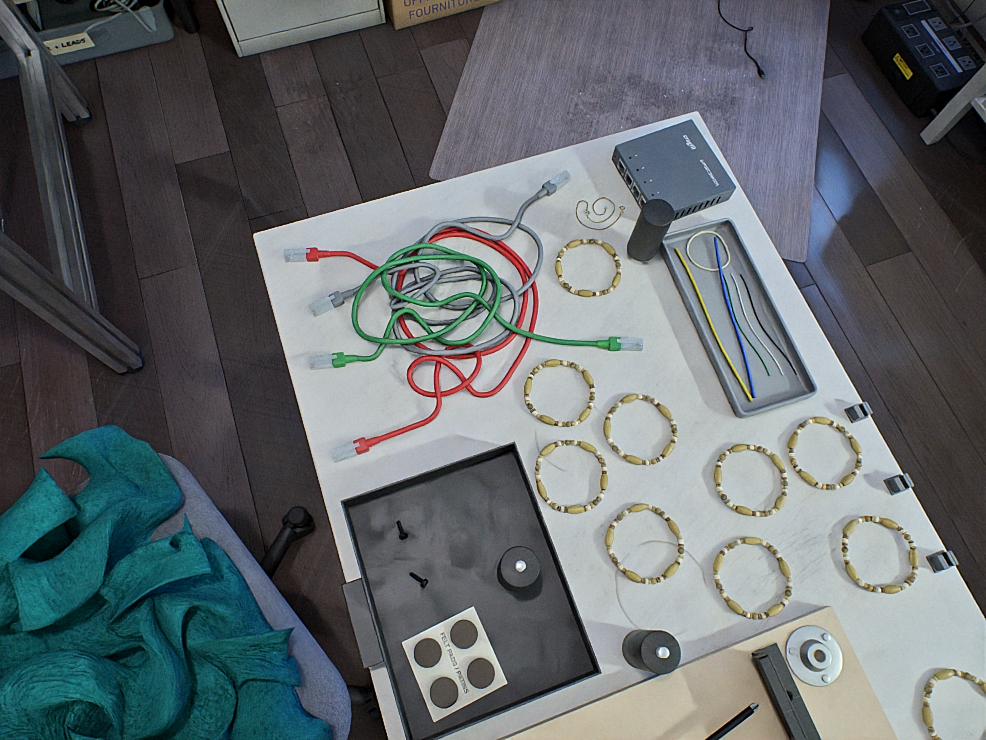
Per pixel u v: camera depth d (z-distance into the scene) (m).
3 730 0.687
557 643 0.593
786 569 0.616
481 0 1.765
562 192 0.760
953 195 1.624
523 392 0.675
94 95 1.647
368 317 0.698
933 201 1.616
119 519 0.769
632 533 0.630
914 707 0.586
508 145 1.631
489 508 0.632
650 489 0.645
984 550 1.329
